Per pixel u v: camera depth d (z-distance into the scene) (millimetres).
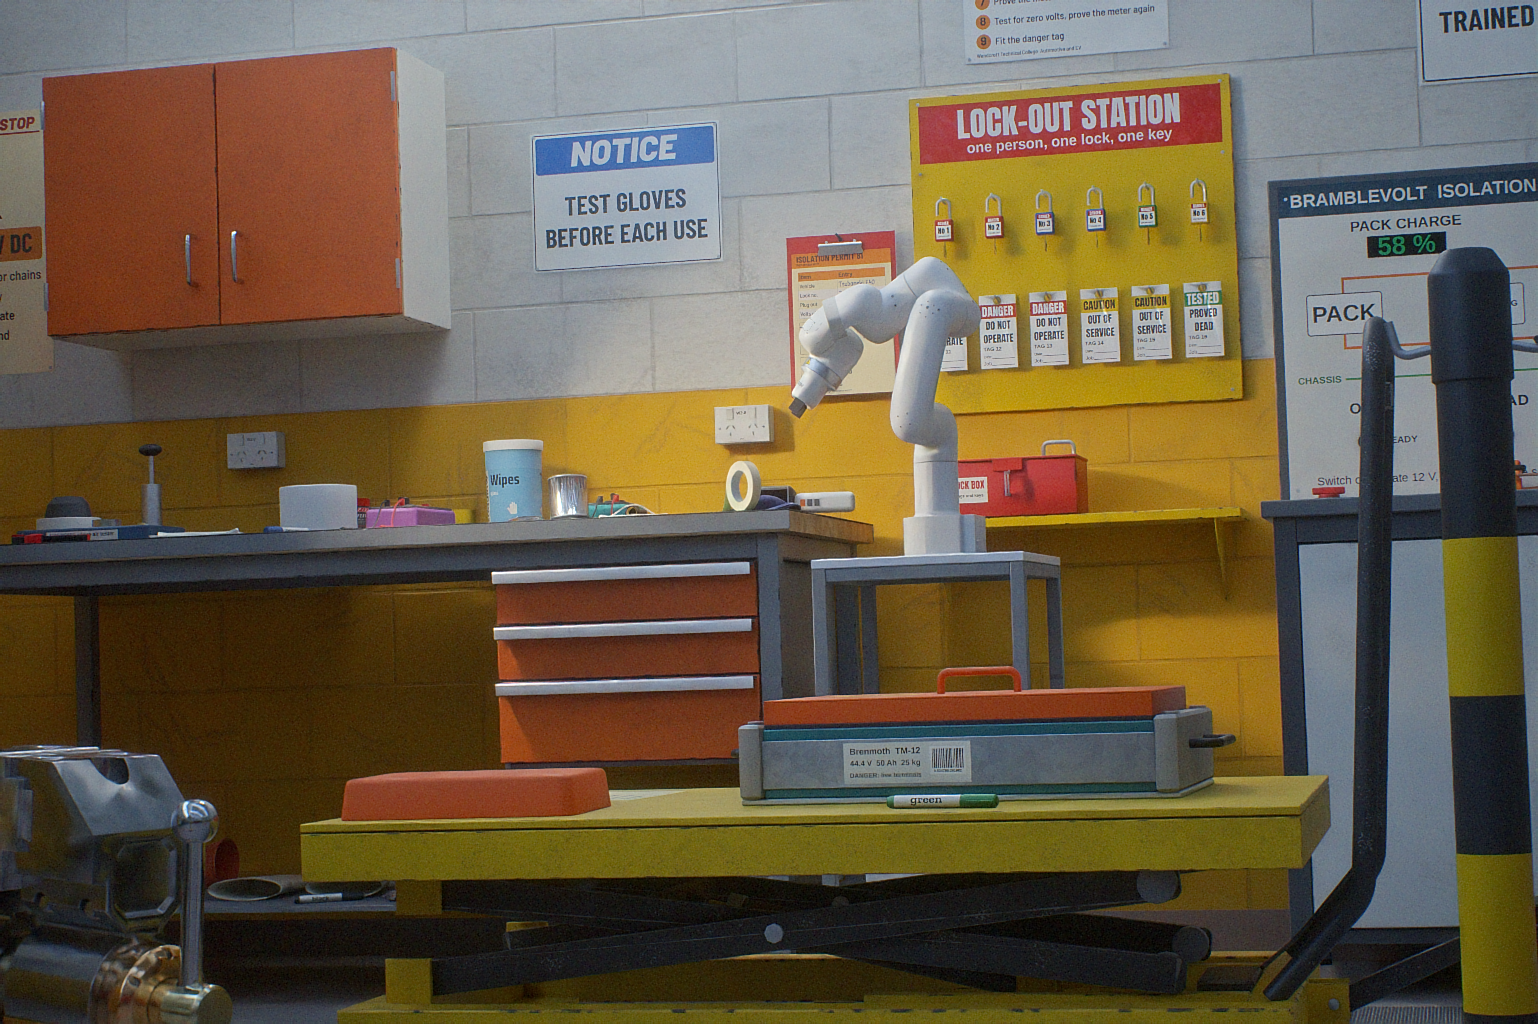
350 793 3466
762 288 5894
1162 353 5649
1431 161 5575
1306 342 5510
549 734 5176
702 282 5925
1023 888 3345
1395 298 5473
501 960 3498
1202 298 5636
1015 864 3208
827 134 5873
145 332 5926
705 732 5105
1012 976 3532
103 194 5937
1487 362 2269
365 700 6070
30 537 5510
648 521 5115
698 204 5933
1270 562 5619
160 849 3352
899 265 5825
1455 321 2276
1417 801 4874
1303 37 5645
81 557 5384
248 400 6163
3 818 3333
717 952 3432
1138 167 5700
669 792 3918
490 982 3500
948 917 3366
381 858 3393
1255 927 5598
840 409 5843
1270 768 5603
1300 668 4928
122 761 3390
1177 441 5673
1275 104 5653
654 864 3311
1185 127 5680
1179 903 5635
